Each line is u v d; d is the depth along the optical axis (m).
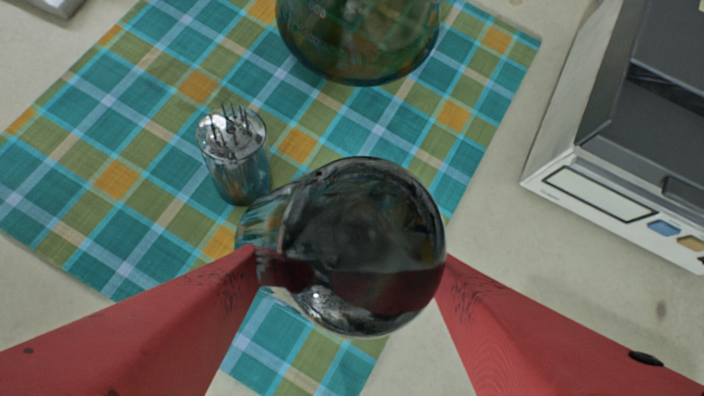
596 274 0.301
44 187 0.271
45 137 0.282
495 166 0.319
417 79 0.331
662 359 0.287
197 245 0.271
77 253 0.261
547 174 0.281
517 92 0.344
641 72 0.341
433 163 0.309
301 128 0.306
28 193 0.269
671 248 0.288
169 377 0.051
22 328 0.248
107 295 0.255
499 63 0.345
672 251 0.291
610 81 0.239
